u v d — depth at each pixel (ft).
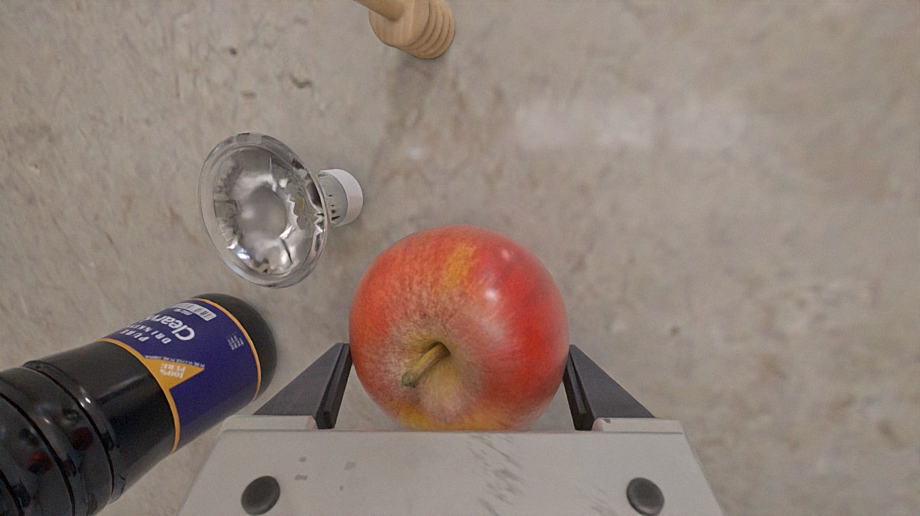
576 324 0.525
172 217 0.721
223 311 0.642
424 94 0.515
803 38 0.382
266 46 0.572
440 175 0.535
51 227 0.847
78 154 0.761
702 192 0.441
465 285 0.349
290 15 0.548
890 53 0.365
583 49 0.444
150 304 0.803
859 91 0.378
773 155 0.412
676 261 0.467
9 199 0.872
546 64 0.460
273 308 0.696
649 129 0.442
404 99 0.525
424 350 0.403
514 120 0.487
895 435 0.438
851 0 0.365
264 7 0.558
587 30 0.438
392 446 0.260
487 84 0.486
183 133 0.663
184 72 0.631
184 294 0.762
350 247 0.611
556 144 0.478
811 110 0.393
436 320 0.363
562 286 0.518
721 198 0.436
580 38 0.442
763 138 0.411
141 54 0.651
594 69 0.445
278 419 0.348
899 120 0.374
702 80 0.416
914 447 0.435
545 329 0.353
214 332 0.609
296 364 0.711
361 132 0.557
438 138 0.523
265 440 0.262
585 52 0.444
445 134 0.519
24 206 0.860
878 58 0.368
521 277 0.359
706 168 0.434
